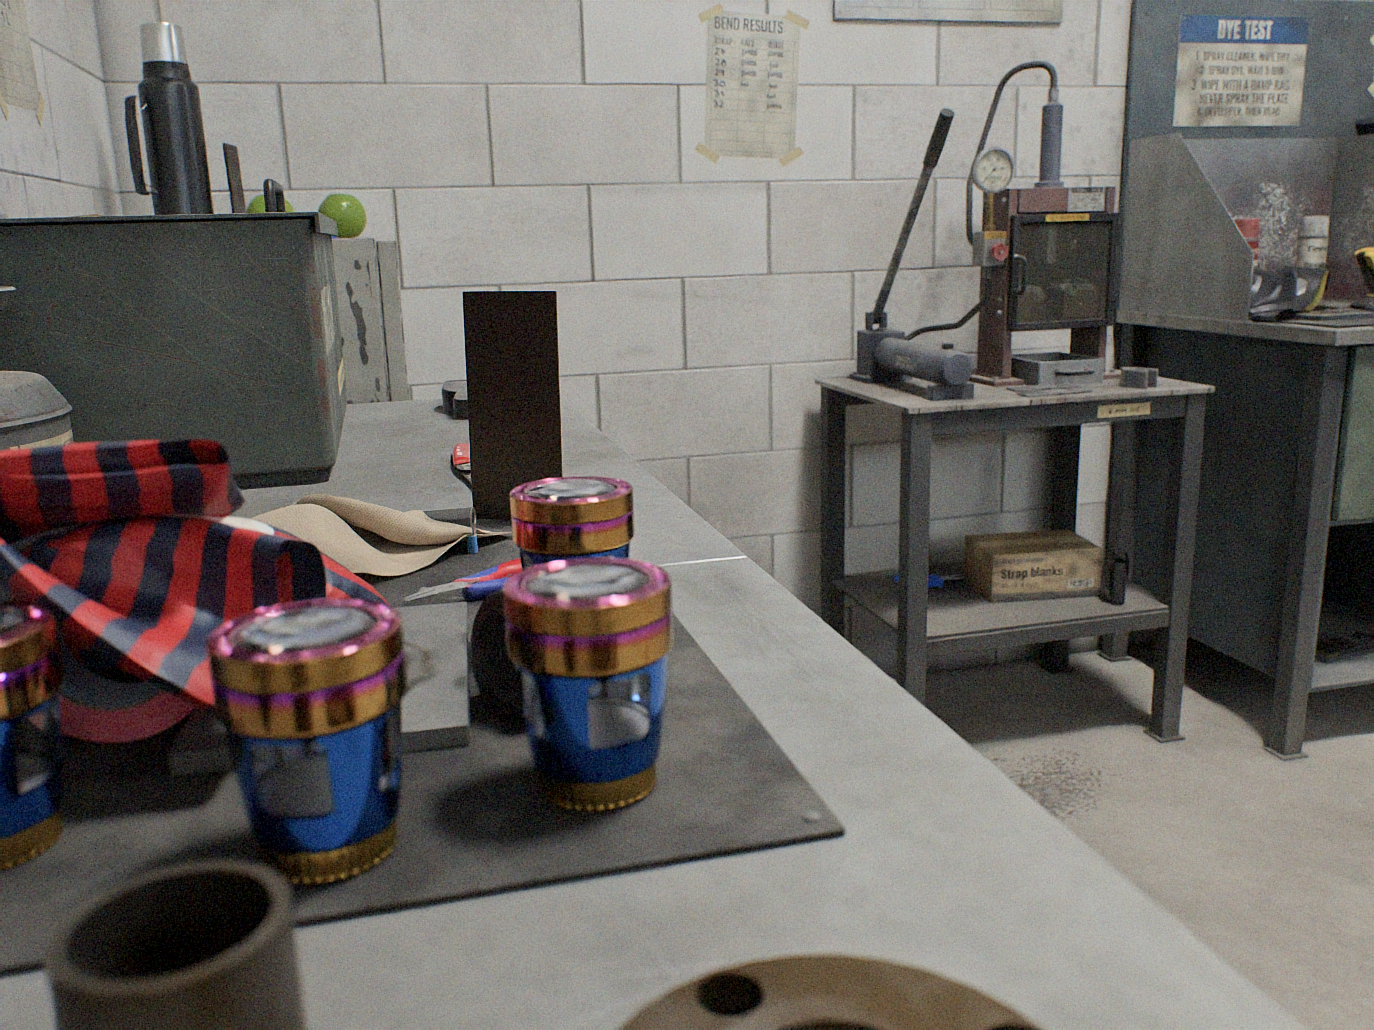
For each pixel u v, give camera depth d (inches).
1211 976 12.94
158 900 10.16
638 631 15.95
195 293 38.39
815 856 15.65
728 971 12.40
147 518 19.20
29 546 19.63
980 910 14.31
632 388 100.28
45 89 68.75
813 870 15.31
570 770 16.44
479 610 20.59
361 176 90.84
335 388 45.55
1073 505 110.04
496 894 14.96
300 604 16.13
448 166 92.33
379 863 15.49
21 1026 12.67
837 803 17.07
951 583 103.35
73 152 74.13
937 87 101.34
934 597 99.59
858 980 12.19
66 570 18.39
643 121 95.49
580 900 14.77
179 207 77.95
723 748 18.65
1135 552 113.73
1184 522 93.54
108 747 19.34
